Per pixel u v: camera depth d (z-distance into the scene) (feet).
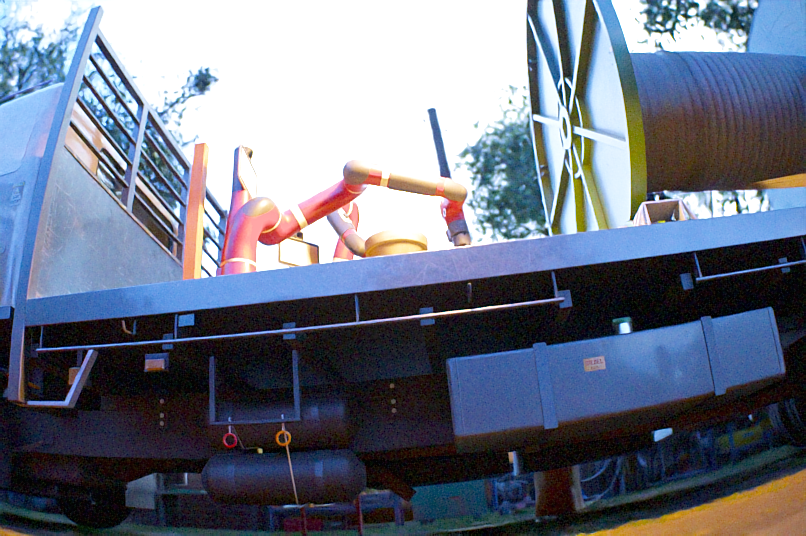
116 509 12.041
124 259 10.135
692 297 8.352
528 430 6.244
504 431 6.239
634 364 6.328
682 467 18.145
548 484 12.731
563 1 10.642
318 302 7.114
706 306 8.906
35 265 7.257
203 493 19.027
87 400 9.762
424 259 6.548
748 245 6.650
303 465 7.235
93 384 8.237
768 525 2.536
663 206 7.434
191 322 6.629
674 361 6.272
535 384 6.391
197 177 7.455
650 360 6.319
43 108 9.020
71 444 8.699
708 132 10.068
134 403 8.880
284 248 9.858
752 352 6.157
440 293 7.160
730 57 10.419
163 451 8.538
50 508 20.952
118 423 8.783
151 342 6.550
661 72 10.251
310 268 6.656
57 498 9.134
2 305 7.403
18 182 8.276
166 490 20.571
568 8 10.409
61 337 7.720
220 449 7.704
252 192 7.879
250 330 7.894
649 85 10.169
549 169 14.985
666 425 7.697
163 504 19.115
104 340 7.968
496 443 7.100
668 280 7.519
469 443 6.747
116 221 9.956
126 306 6.733
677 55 10.514
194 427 8.653
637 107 7.859
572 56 10.886
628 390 6.222
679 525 4.179
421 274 6.484
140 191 12.304
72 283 8.282
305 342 7.030
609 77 8.901
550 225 14.968
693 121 10.058
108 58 9.981
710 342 6.276
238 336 6.470
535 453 10.656
